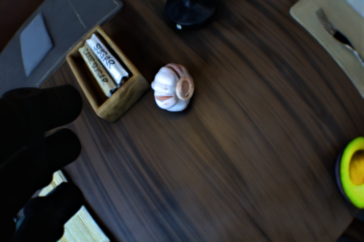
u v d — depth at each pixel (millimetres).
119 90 245
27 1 481
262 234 199
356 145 161
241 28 272
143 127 271
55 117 58
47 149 67
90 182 271
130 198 252
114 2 345
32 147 62
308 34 242
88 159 281
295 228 188
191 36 288
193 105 262
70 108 63
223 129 245
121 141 274
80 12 366
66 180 272
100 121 291
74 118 67
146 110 276
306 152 209
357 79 199
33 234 52
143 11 325
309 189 196
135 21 323
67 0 397
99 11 349
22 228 52
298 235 184
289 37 250
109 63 256
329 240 166
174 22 285
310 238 177
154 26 310
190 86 238
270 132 228
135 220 242
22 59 388
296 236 185
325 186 190
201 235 218
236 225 211
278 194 207
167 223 232
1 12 440
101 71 258
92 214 258
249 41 264
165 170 250
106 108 247
